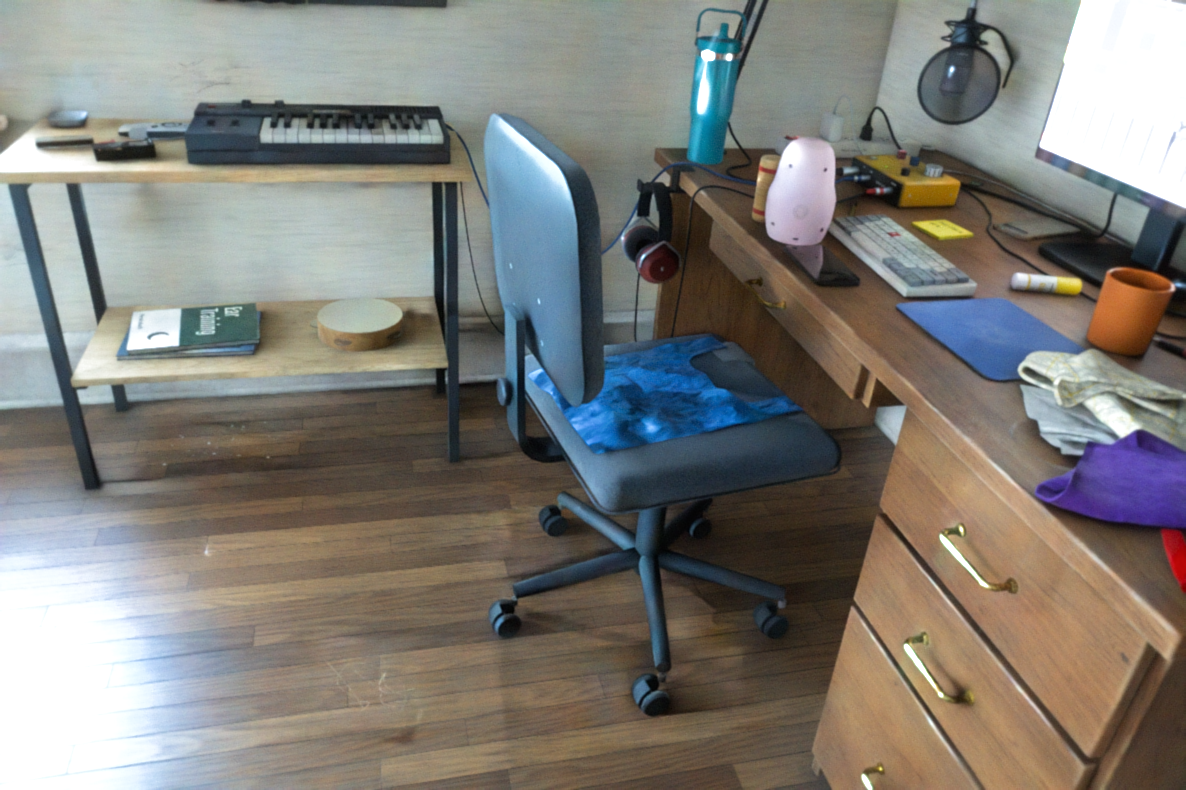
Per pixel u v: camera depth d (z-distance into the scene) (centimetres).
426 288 241.1
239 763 145.0
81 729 148.5
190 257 222.8
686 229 207.5
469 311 247.2
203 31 199.3
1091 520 89.0
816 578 193.2
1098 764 89.8
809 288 135.9
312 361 203.1
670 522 187.7
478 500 209.0
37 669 158.5
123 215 214.4
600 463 141.8
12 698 152.9
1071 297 139.8
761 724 158.6
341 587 181.2
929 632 113.1
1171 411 104.6
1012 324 128.3
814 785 148.6
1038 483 94.1
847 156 202.4
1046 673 93.4
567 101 225.3
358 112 192.7
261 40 202.8
